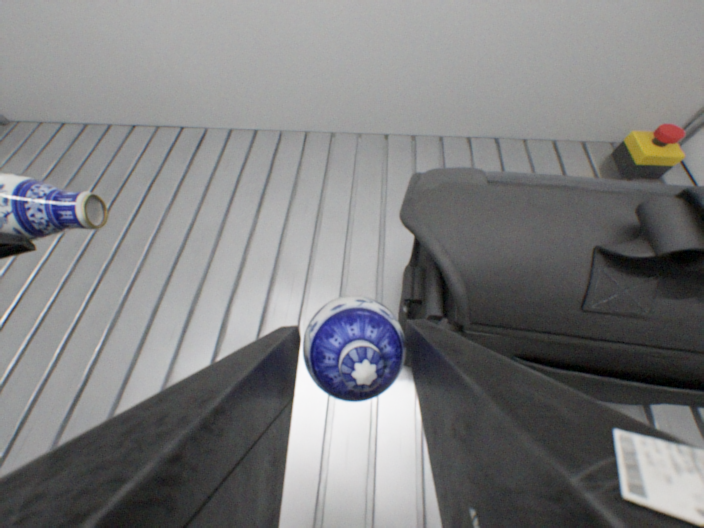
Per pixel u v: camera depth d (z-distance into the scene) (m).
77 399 0.404
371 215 0.531
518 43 0.465
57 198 0.174
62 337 0.439
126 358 0.422
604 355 0.197
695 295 0.161
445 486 0.069
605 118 0.559
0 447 0.373
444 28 0.456
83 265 0.498
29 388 0.406
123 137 0.652
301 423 0.376
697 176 0.543
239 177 0.593
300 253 0.497
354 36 0.477
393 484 0.344
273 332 0.100
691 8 0.410
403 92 0.550
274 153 0.621
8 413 0.392
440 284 0.212
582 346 0.188
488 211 0.179
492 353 0.065
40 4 0.476
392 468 0.351
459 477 0.058
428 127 0.609
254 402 0.063
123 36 0.507
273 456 0.074
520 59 0.484
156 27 0.491
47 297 0.471
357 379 0.084
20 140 0.657
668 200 0.147
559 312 0.173
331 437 0.368
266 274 0.480
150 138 0.653
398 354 0.105
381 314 0.107
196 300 0.471
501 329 0.190
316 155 0.608
